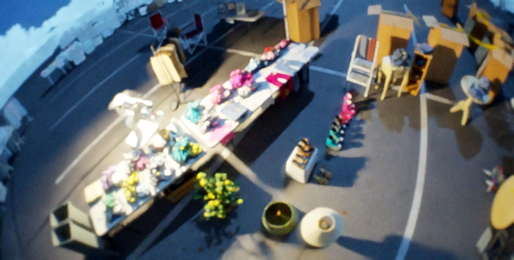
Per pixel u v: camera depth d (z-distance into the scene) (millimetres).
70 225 970
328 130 2666
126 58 6289
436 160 1725
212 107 2562
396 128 2362
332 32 4967
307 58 3132
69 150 2952
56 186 2116
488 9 5116
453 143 1771
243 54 4813
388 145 2198
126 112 2248
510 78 1875
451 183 1365
